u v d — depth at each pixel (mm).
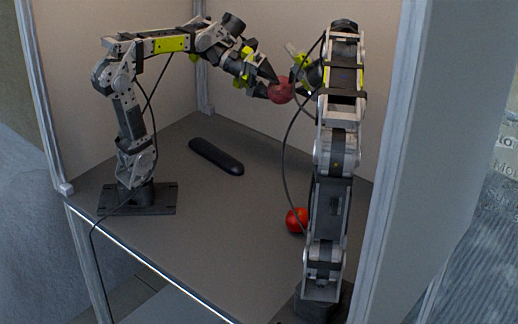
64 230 2184
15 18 2674
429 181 800
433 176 809
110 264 2323
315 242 1031
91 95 1429
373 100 1373
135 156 1303
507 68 999
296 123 1588
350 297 1147
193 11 1603
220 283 1189
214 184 1483
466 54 710
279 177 1515
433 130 710
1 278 1963
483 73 837
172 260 1243
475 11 674
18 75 2958
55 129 1339
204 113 1799
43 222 2117
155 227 1335
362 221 1368
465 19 649
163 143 1646
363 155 1479
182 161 1570
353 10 1284
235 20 1340
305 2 1364
